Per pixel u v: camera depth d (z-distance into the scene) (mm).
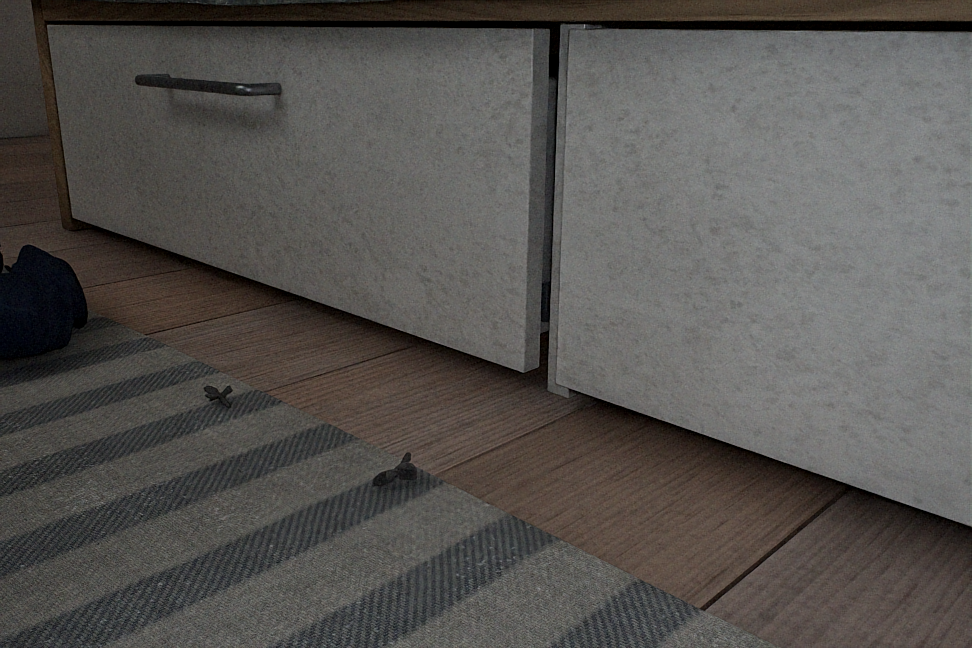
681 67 490
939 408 434
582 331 581
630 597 399
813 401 479
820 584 421
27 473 504
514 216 600
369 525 455
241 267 861
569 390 630
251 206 825
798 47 444
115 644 365
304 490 489
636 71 511
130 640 367
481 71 593
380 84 665
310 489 490
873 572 431
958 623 394
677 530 465
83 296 693
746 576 426
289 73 740
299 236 782
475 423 589
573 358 591
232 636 371
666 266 525
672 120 501
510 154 591
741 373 506
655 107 507
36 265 695
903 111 416
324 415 598
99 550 430
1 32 2023
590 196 553
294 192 772
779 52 451
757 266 485
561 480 515
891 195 428
